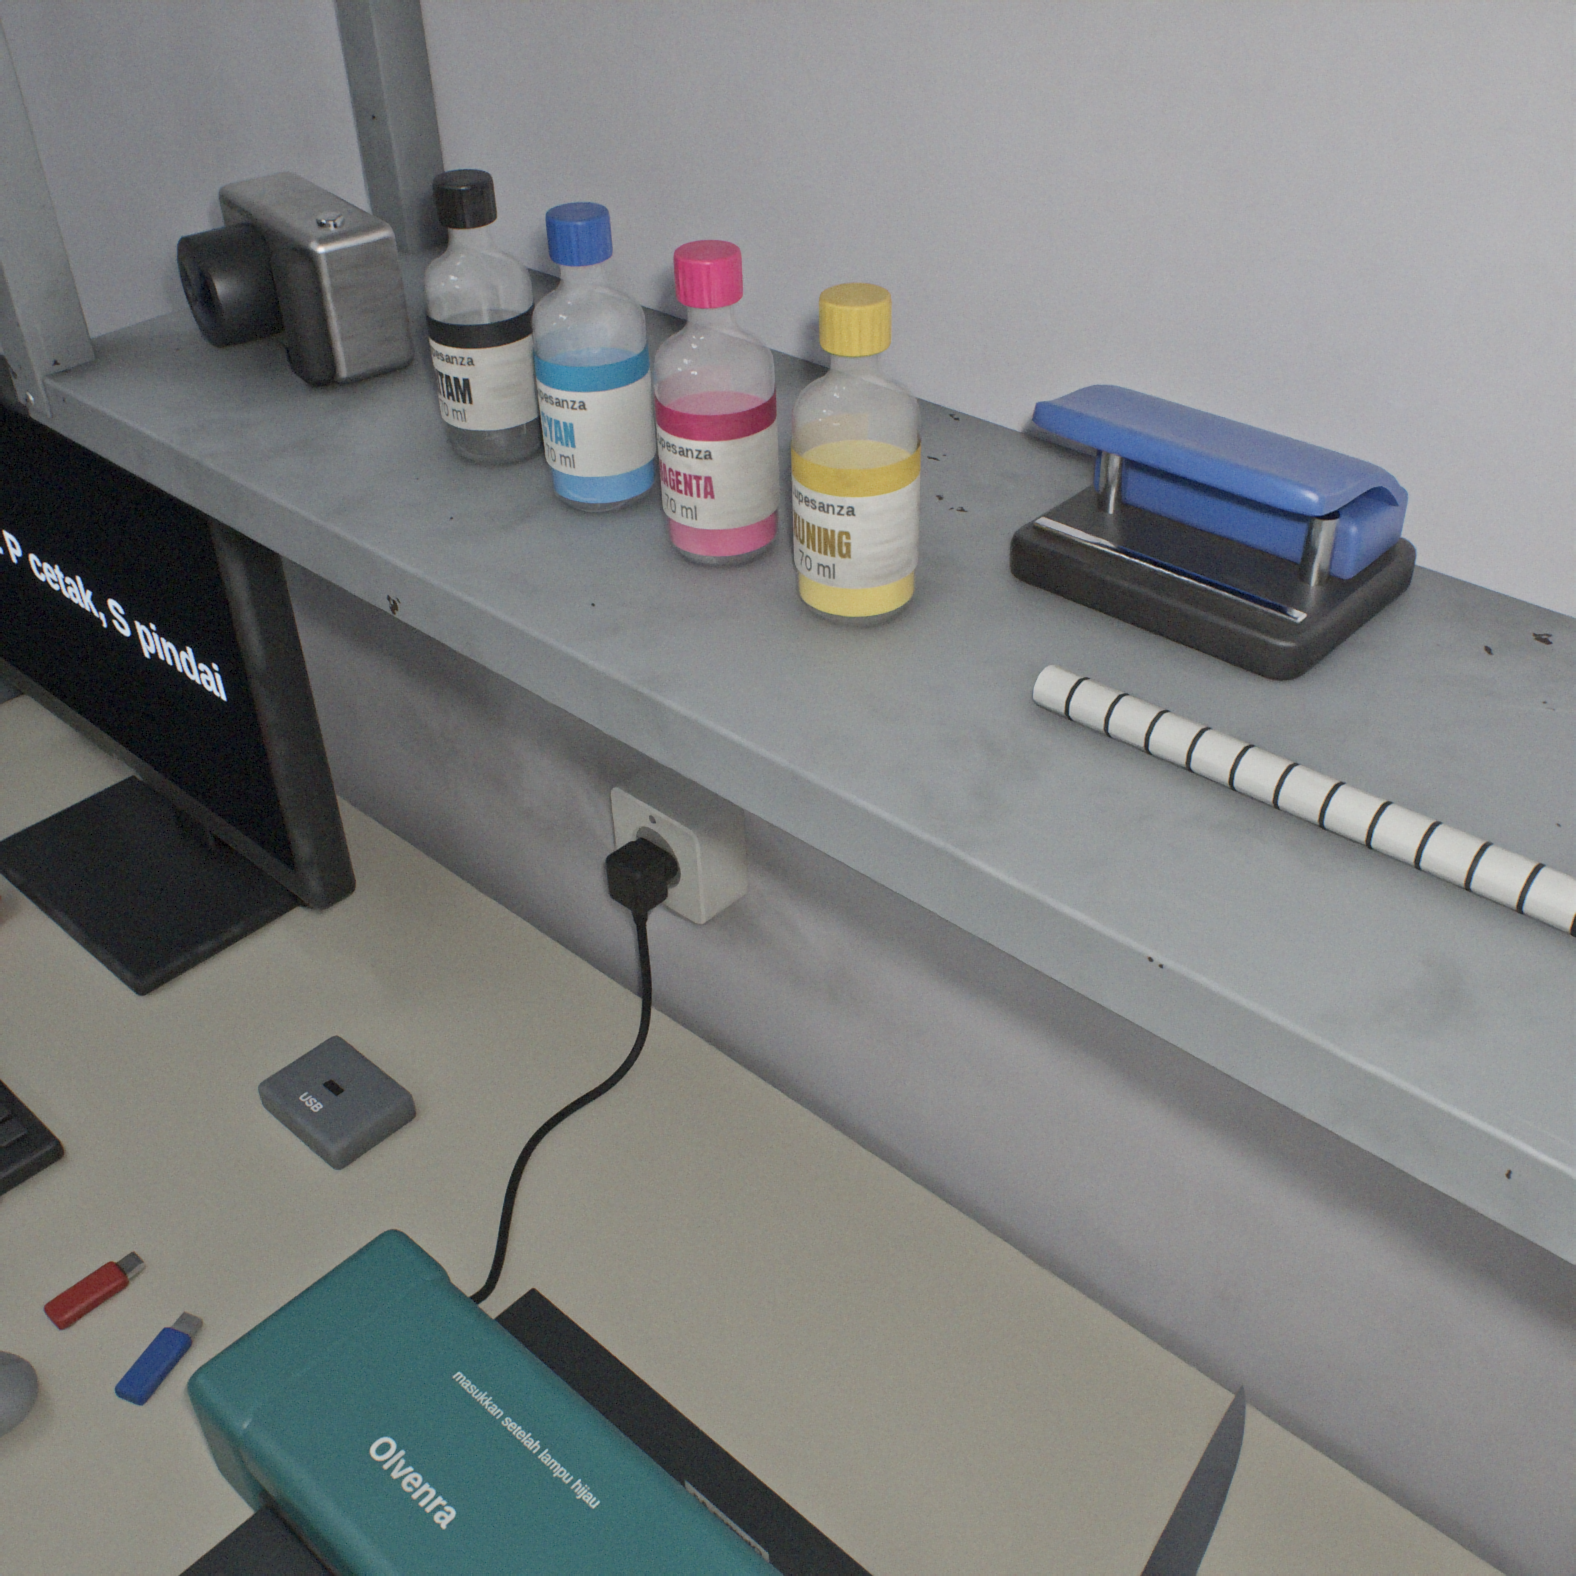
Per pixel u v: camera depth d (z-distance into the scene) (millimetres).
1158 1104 836
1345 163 554
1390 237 555
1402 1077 400
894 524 550
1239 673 543
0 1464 834
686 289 557
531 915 1217
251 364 772
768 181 733
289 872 1032
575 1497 721
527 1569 696
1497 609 571
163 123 1064
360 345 741
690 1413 847
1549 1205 384
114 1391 866
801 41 686
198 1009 1093
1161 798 490
